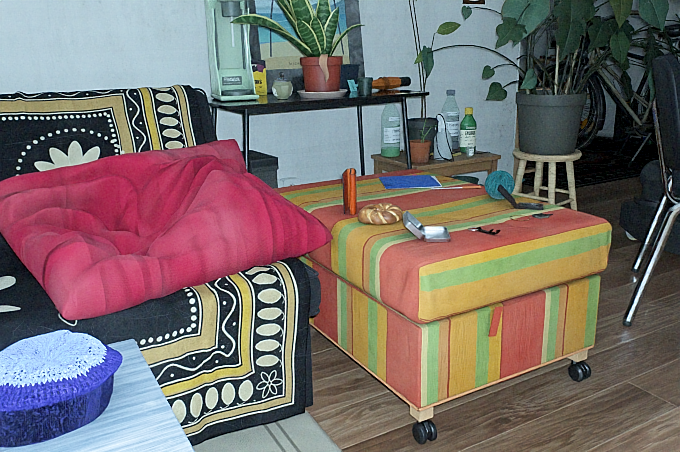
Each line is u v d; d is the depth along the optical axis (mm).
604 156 4784
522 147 2760
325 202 1741
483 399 1565
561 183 3908
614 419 1469
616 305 2100
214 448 1391
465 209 1644
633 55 4785
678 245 2451
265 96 2229
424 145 2541
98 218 1457
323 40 2063
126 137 1760
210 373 1287
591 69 2689
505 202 1687
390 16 2706
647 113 4368
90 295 1125
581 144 4867
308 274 1390
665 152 1925
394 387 1426
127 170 1479
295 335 1372
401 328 1365
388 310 1397
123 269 1176
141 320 1189
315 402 1570
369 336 1492
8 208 1356
